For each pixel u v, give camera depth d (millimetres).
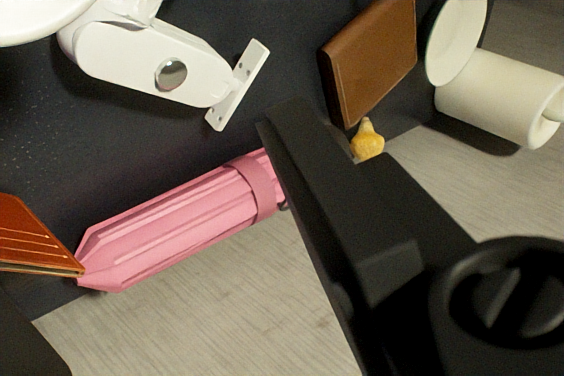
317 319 395
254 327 385
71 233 341
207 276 424
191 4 325
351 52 434
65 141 307
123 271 327
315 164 53
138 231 335
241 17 357
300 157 56
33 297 343
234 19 354
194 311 393
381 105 542
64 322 377
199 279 421
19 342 75
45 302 352
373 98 491
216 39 351
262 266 438
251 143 425
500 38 982
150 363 354
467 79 576
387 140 586
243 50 373
